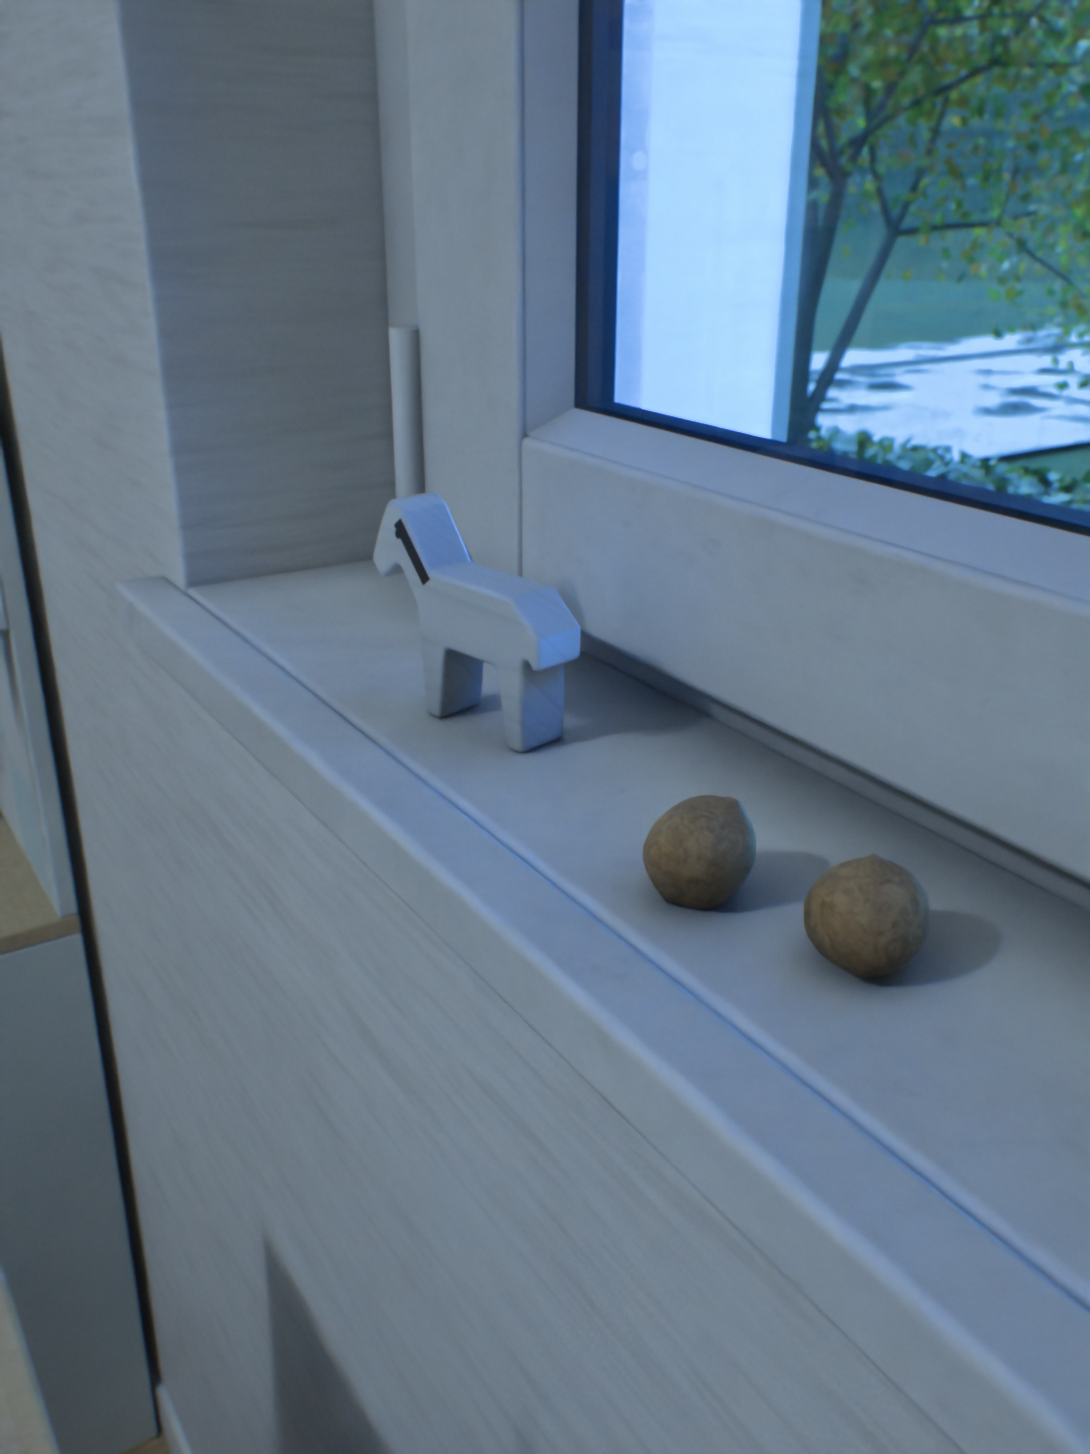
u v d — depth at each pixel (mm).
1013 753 360
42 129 699
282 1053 683
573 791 440
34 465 908
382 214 650
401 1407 630
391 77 613
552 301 529
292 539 682
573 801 433
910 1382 249
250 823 646
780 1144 280
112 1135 1169
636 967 342
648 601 493
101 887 1034
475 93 522
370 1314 643
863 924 323
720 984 335
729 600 451
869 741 407
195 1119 909
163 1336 1236
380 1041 549
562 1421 467
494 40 503
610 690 527
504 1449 522
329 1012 600
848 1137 283
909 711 390
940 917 366
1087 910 373
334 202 635
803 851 401
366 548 706
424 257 585
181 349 620
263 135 608
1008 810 366
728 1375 361
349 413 675
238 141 603
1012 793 363
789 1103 293
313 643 579
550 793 439
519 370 539
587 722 496
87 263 681
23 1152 1127
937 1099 294
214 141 598
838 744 419
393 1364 627
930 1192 268
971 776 375
